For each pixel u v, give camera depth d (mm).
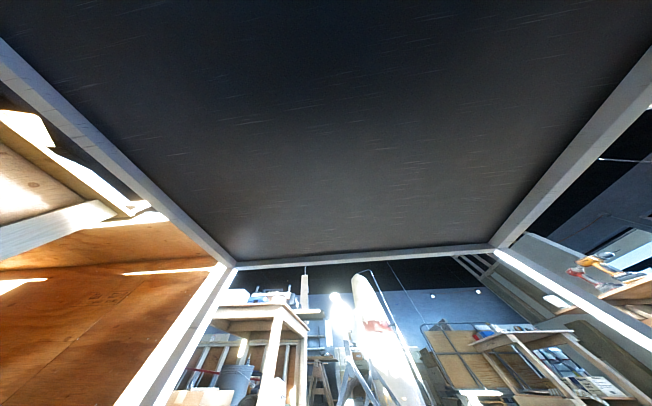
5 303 815
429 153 453
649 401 1300
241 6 279
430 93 360
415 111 384
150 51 317
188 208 598
